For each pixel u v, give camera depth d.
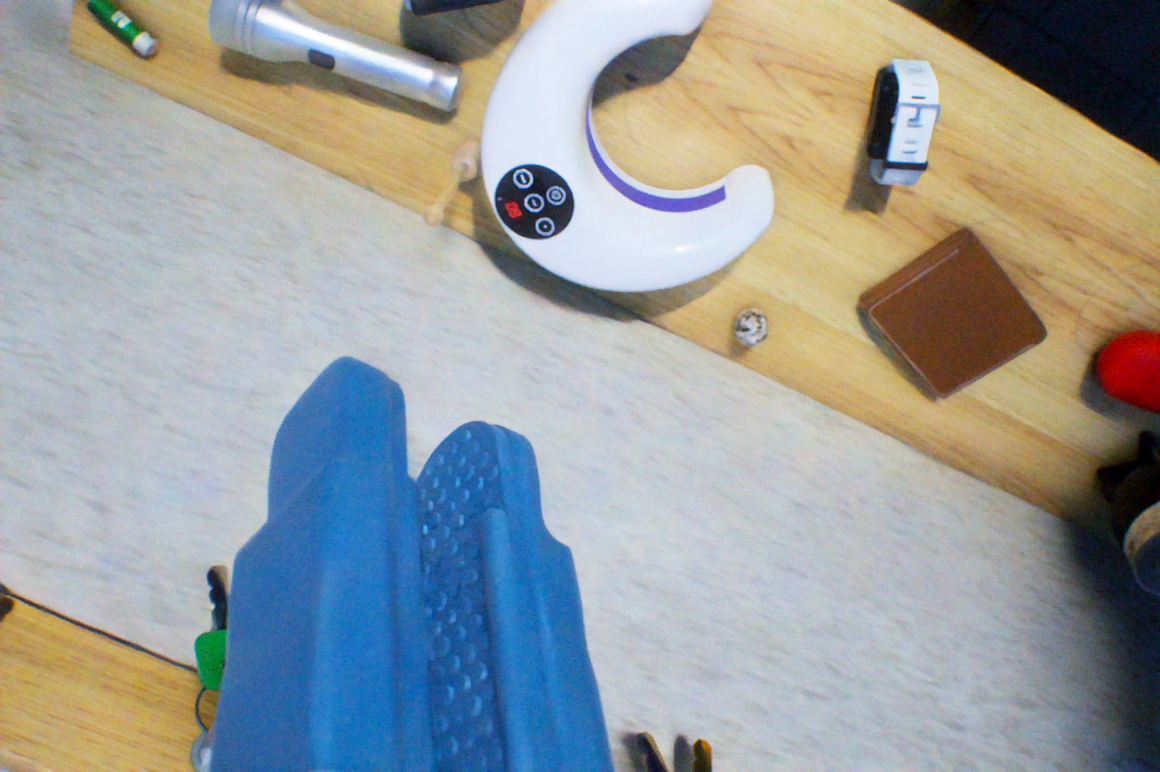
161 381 0.399
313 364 0.453
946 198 0.552
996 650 0.525
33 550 0.310
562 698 0.116
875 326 0.597
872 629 0.489
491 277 0.595
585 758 0.112
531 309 0.586
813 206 0.569
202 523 0.352
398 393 0.136
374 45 0.521
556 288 0.622
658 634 0.416
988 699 0.486
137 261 0.452
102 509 0.336
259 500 0.374
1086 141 0.516
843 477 0.600
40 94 0.526
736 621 0.446
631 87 0.539
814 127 0.538
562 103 0.469
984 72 0.502
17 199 0.446
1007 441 0.660
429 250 0.586
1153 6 1.210
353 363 0.133
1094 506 0.686
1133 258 0.556
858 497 0.589
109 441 0.361
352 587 0.103
